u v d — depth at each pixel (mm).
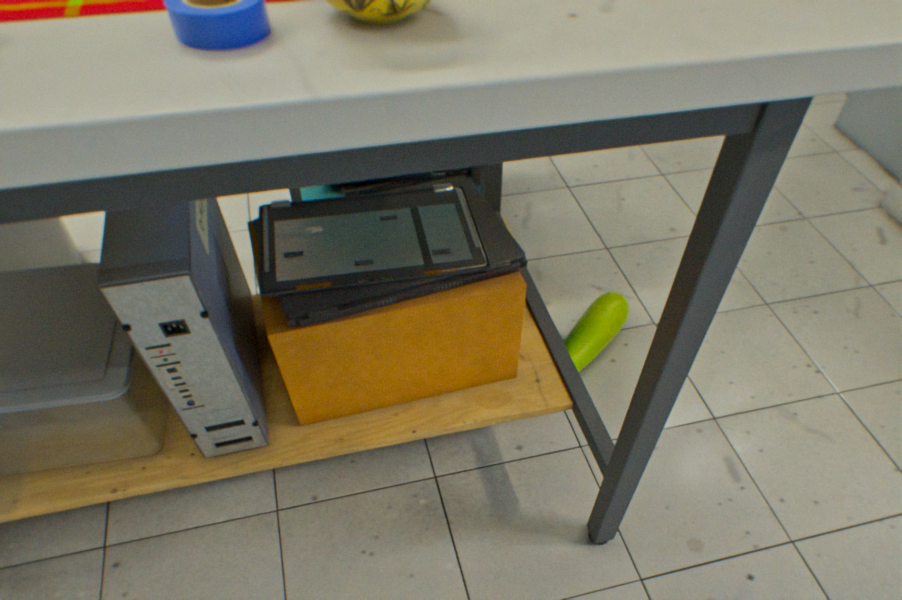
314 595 1004
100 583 1008
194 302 696
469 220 927
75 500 887
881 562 1062
